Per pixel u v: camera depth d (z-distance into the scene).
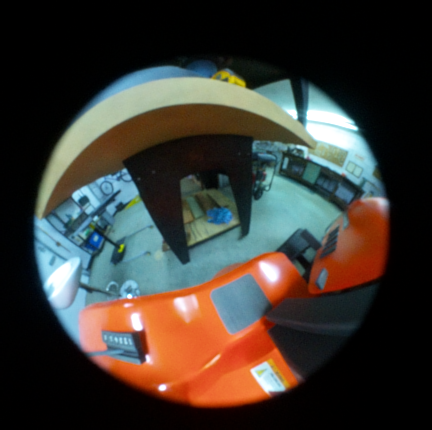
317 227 0.810
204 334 0.182
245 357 0.095
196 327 0.194
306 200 1.268
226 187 1.767
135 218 1.511
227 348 0.151
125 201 2.177
